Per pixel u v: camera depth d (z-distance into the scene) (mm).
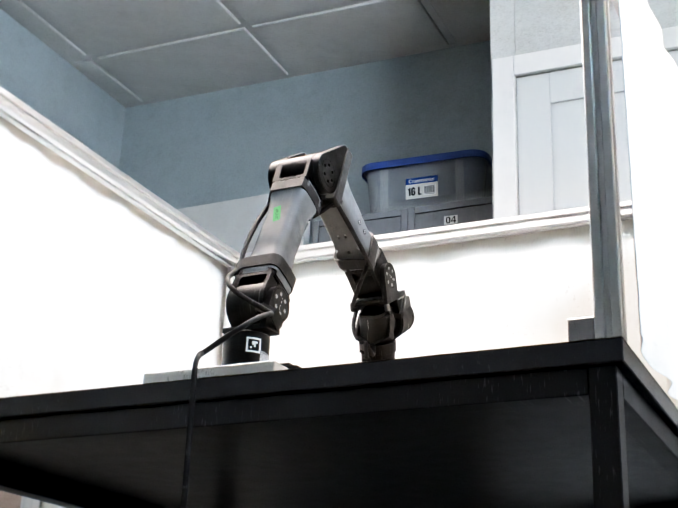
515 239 2498
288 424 1452
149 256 2421
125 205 2353
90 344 2212
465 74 4109
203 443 1704
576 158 3090
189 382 1485
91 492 2065
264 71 4330
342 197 1877
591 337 1315
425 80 4160
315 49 4183
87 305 2219
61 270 2146
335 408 1410
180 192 4375
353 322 2007
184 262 2543
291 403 1433
